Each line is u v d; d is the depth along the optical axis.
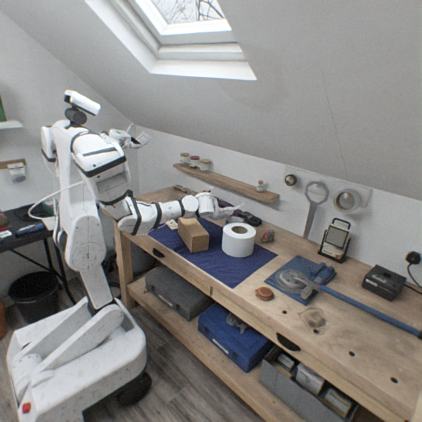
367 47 0.632
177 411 1.519
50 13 1.262
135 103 1.829
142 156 2.412
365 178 1.196
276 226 1.647
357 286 1.203
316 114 0.957
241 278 1.208
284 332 1.005
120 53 1.277
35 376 1.237
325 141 1.086
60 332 1.426
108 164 0.909
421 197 1.108
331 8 0.592
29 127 1.816
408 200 1.163
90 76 1.786
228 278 1.204
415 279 1.231
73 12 1.150
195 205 1.269
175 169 2.154
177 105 1.502
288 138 1.215
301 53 0.745
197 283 1.392
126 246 1.897
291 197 1.534
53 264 2.256
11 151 1.791
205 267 1.264
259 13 0.695
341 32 0.631
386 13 0.546
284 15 0.664
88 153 0.900
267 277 1.226
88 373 1.285
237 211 1.697
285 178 1.442
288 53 0.768
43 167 1.957
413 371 0.862
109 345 1.420
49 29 1.431
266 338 1.534
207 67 1.109
